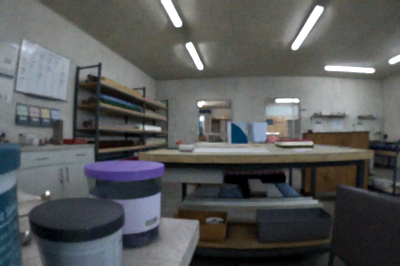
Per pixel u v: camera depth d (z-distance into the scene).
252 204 2.044
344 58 4.222
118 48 3.997
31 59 2.092
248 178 3.505
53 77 2.504
